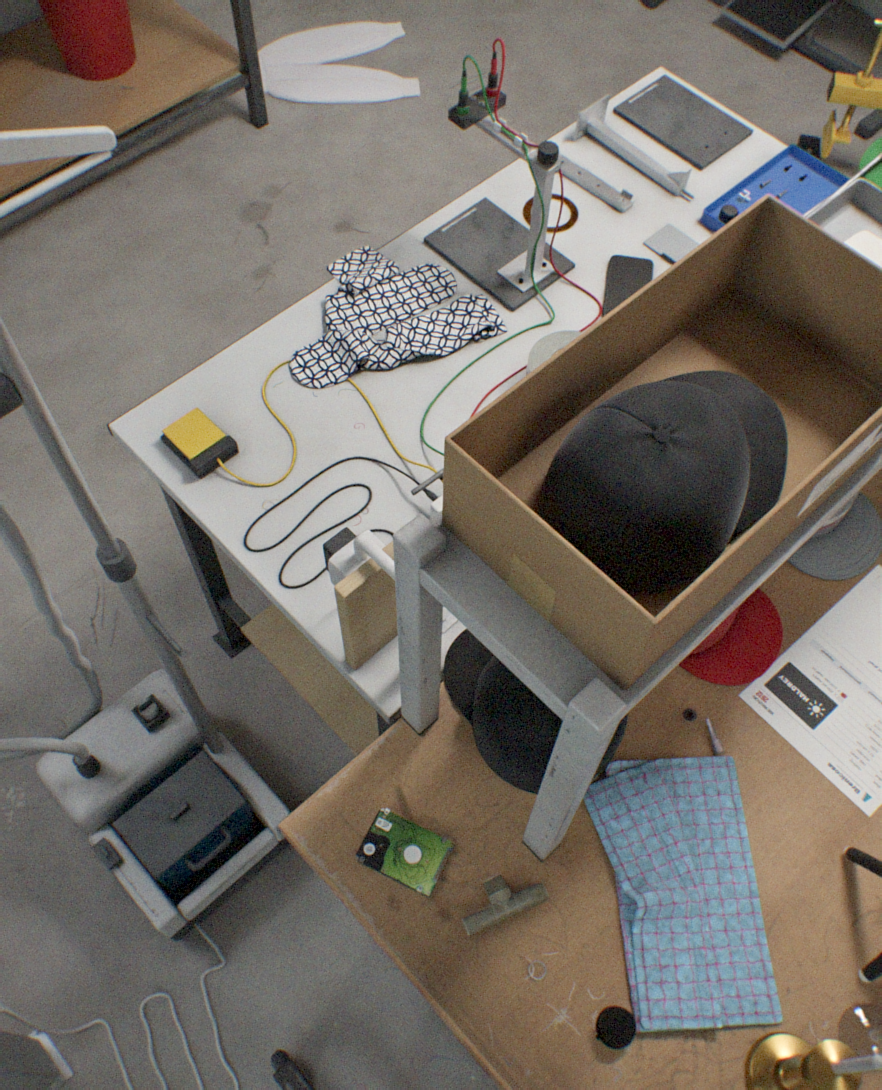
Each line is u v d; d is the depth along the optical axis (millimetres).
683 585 917
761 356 1048
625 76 3292
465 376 1670
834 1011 1169
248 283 2827
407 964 1185
